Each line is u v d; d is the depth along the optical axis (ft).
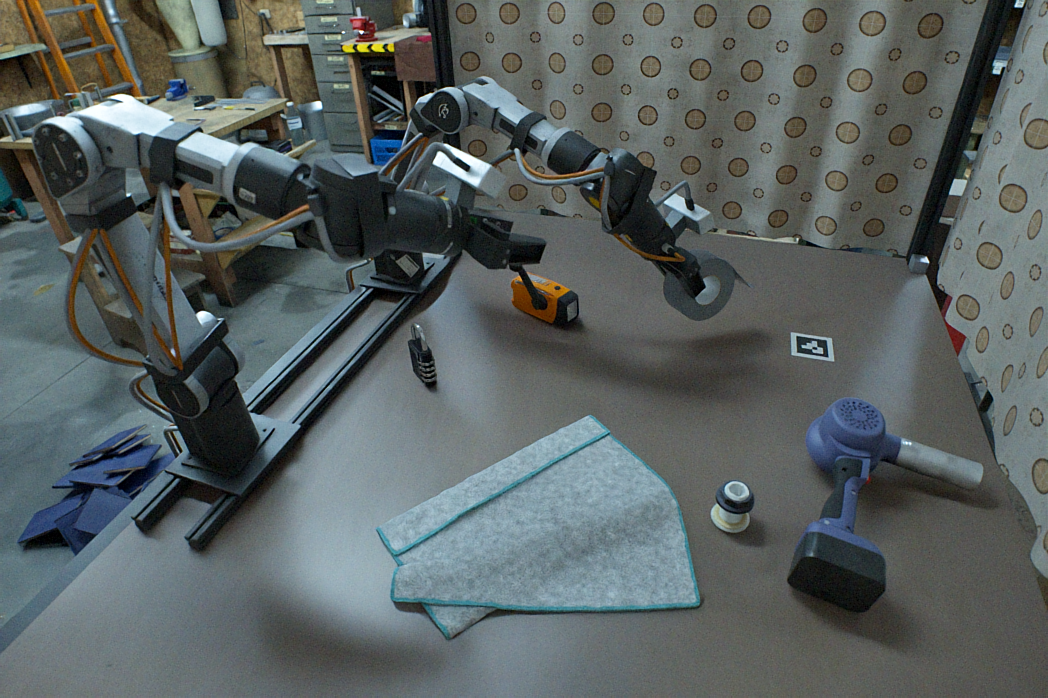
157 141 1.669
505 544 2.164
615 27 3.743
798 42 3.428
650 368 3.046
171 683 1.828
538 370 3.069
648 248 2.724
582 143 2.538
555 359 3.137
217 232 9.773
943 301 8.005
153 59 16.884
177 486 2.439
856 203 3.820
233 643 1.938
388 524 2.282
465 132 4.442
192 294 8.777
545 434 2.698
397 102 14.255
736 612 1.969
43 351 8.623
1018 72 2.829
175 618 2.013
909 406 2.732
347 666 1.871
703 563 2.129
